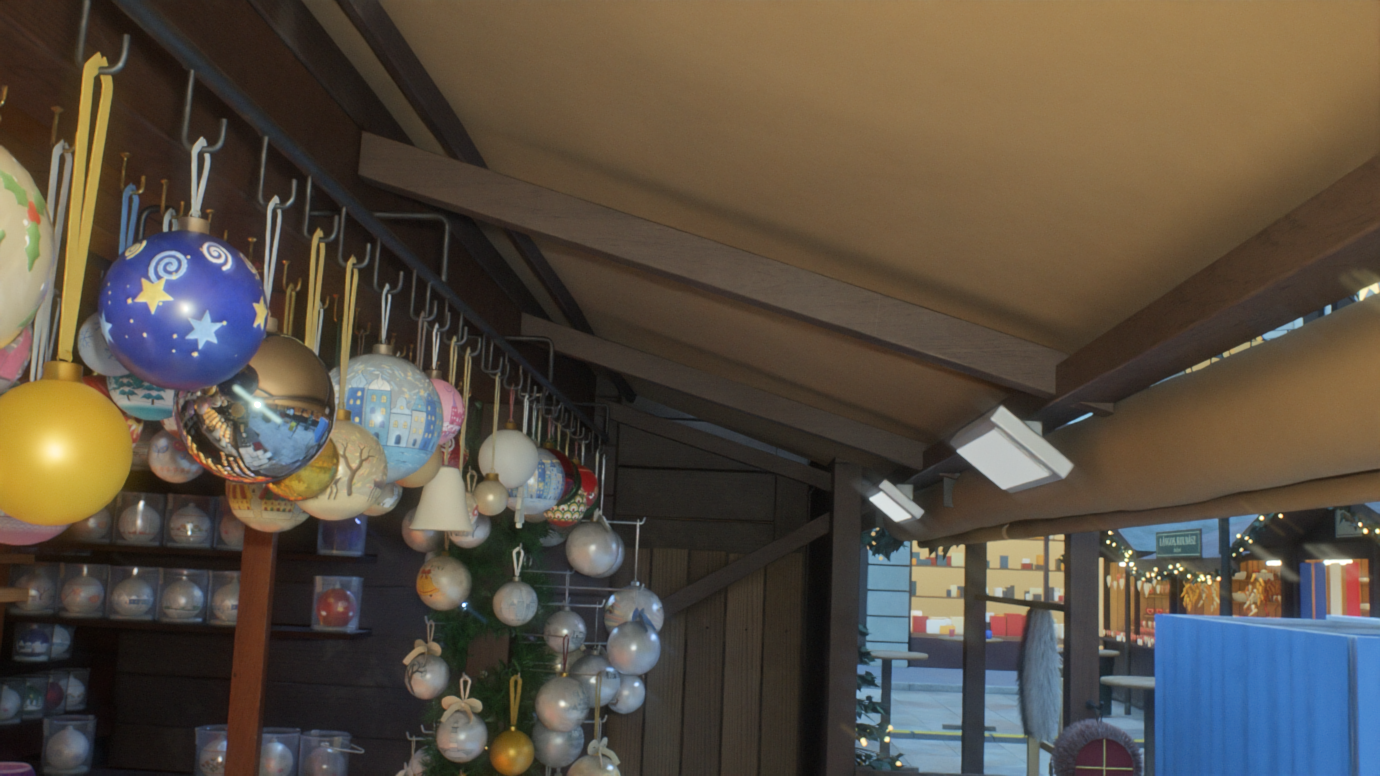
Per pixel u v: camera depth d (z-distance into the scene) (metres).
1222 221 0.826
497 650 2.231
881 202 1.050
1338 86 0.608
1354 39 0.565
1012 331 1.313
